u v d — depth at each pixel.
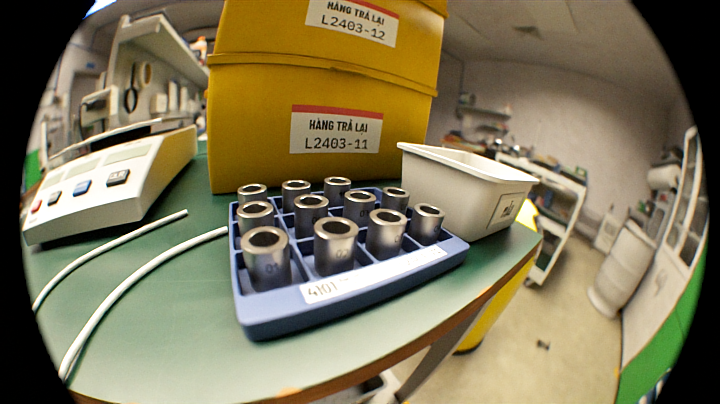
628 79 0.816
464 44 2.952
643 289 0.563
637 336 0.371
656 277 0.416
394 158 0.331
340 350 0.085
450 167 0.178
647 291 0.488
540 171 1.099
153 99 0.445
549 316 0.993
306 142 0.247
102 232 0.101
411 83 0.277
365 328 0.098
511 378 0.655
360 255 0.139
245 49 0.156
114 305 0.057
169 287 0.089
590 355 0.609
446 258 0.137
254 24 0.144
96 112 0.157
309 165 0.264
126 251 0.098
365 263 0.135
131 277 0.077
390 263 0.125
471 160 0.293
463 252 0.150
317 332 0.092
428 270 0.130
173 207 0.174
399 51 0.243
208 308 0.088
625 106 1.197
